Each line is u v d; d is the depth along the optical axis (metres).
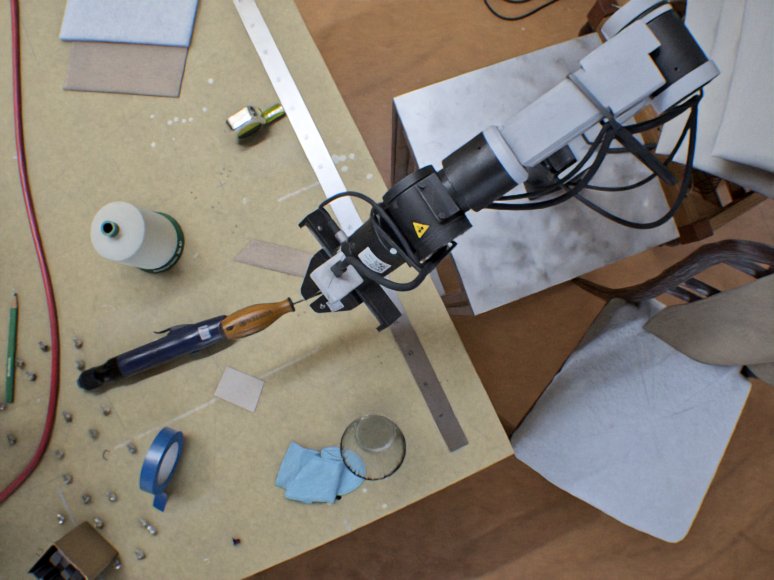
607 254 0.861
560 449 1.135
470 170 0.485
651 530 1.139
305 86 0.833
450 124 0.868
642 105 0.558
